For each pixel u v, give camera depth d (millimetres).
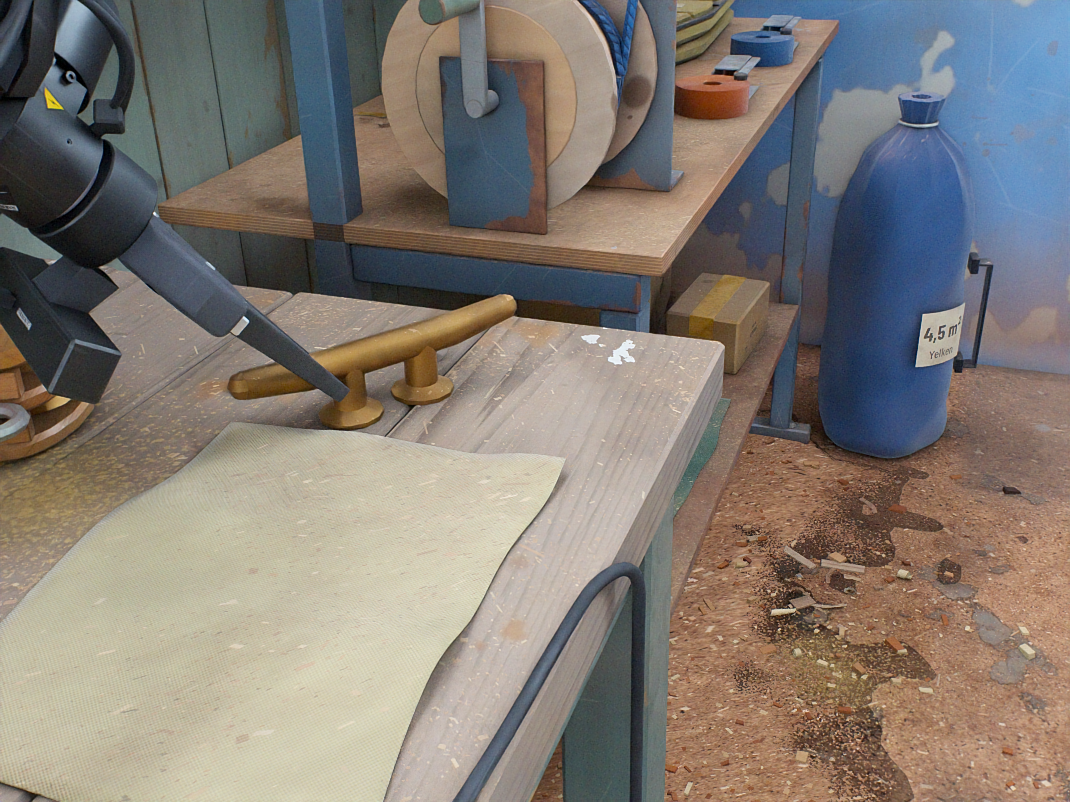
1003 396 2590
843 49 2532
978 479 2286
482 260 1115
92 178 560
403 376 800
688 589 1984
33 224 563
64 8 558
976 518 2166
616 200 1195
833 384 2355
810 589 1984
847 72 2549
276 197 1232
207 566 602
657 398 761
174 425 745
